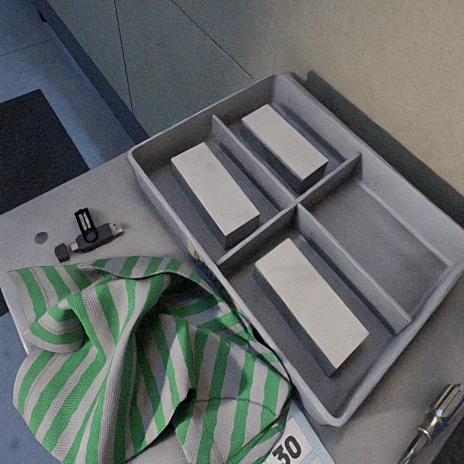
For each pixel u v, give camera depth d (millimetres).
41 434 305
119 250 401
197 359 331
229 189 420
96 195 436
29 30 2105
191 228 421
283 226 420
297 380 302
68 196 432
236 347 338
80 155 1646
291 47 594
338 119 547
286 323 371
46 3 1792
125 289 321
